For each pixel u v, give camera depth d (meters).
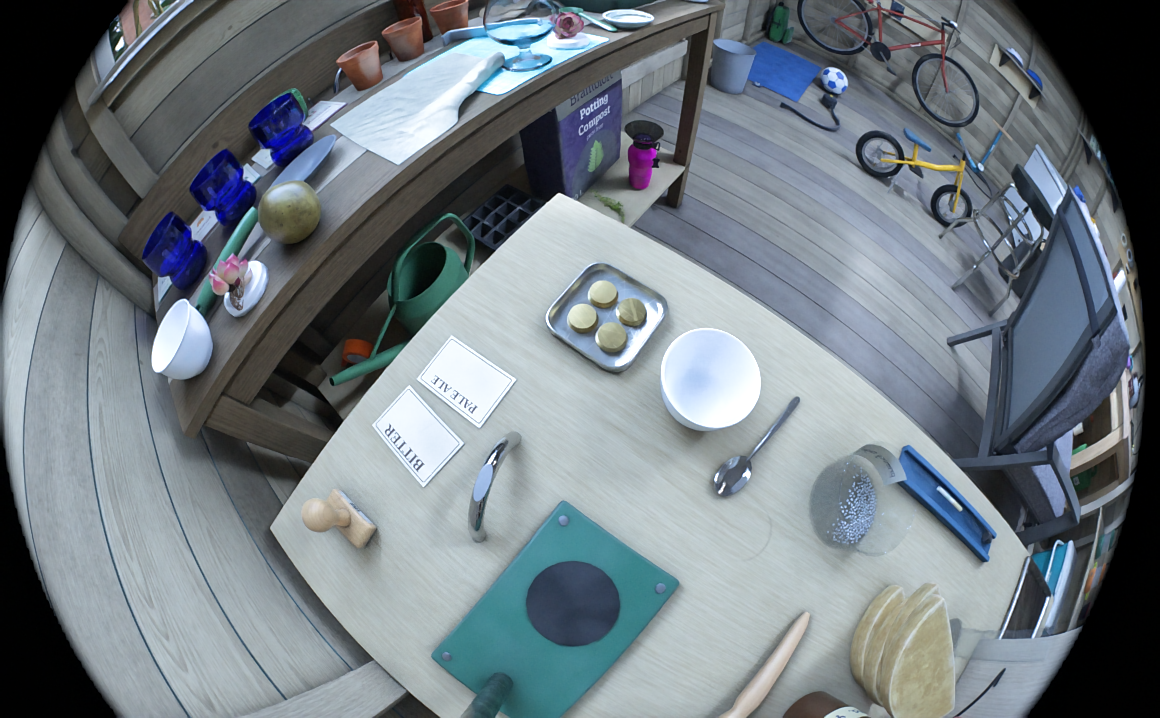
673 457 0.345
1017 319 0.690
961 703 0.129
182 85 0.274
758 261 1.299
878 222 1.376
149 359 0.353
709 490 0.331
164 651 0.094
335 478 0.351
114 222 0.272
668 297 0.408
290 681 0.198
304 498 0.343
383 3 0.477
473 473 0.349
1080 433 0.546
